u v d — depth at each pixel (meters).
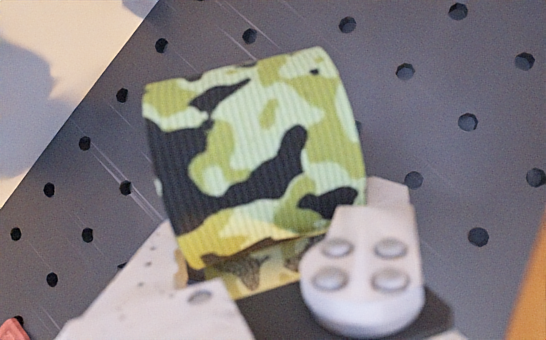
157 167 0.099
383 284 0.068
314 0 0.313
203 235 0.105
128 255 0.340
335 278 0.070
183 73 0.336
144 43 0.346
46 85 0.317
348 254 0.079
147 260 0.109
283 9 0.318
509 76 0.278
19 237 0.377
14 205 0.370
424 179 0.288
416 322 0.071
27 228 0.365
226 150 0.101
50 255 0.358
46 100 0.328
